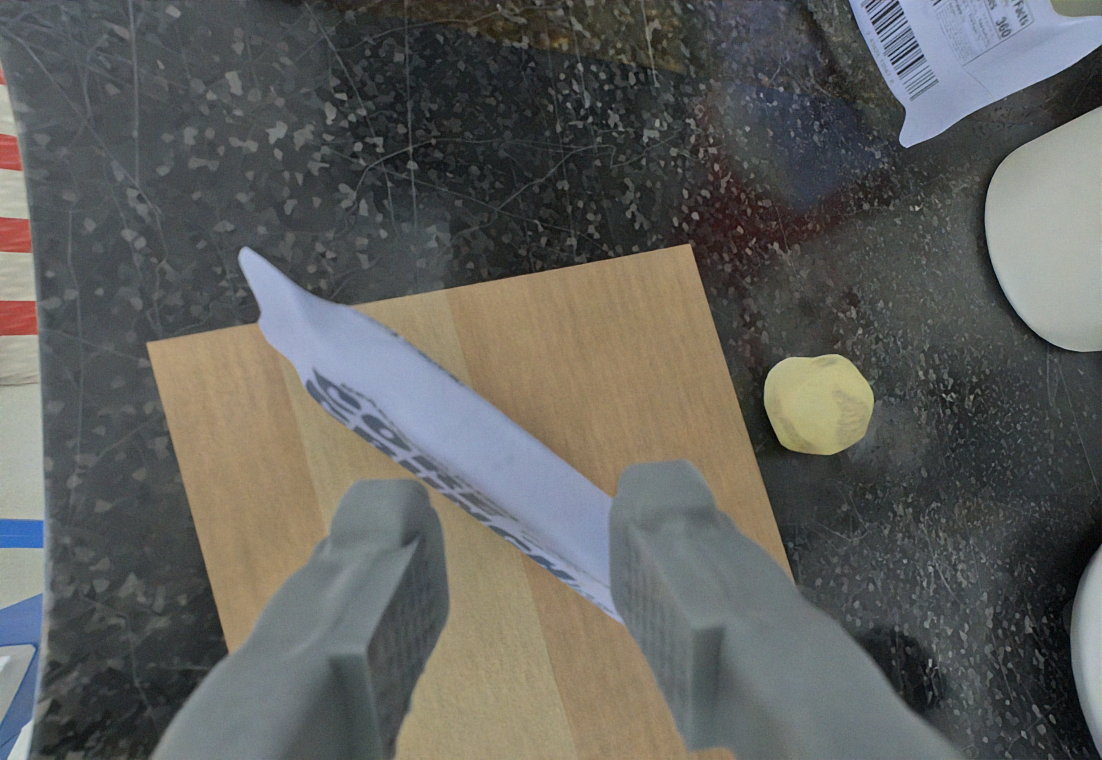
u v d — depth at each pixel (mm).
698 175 225
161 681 139
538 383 182
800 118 251
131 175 152
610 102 214
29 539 681
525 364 181
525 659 168
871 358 246
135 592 139
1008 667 249
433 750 155
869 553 230
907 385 252
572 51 211
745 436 210
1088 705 243
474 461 115
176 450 143
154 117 156
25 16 150
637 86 220
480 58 196
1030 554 266
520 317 183
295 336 131
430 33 190
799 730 67
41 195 144
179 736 69
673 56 229
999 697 244
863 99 269
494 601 167
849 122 263
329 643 80
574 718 171
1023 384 284
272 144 166
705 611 82
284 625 87
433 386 114
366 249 172
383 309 167
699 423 203
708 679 83
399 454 137
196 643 142
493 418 118
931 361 261
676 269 209
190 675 141
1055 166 267
